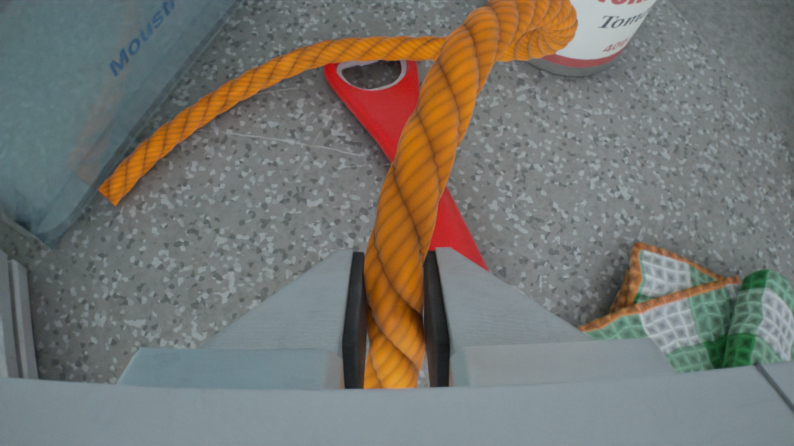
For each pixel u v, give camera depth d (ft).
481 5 1.000
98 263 0.790
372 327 0.356
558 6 0.477
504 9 0.399
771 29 1.068
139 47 0.737
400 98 0.873
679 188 0.915
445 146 0.345
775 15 1.085
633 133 0.941
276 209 0.841
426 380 0.780
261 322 0.286
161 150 0.827
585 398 0.175
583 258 0.858
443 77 0.358
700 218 0.900
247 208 0.838
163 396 0.178
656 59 1.001
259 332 0.277
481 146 0.905
